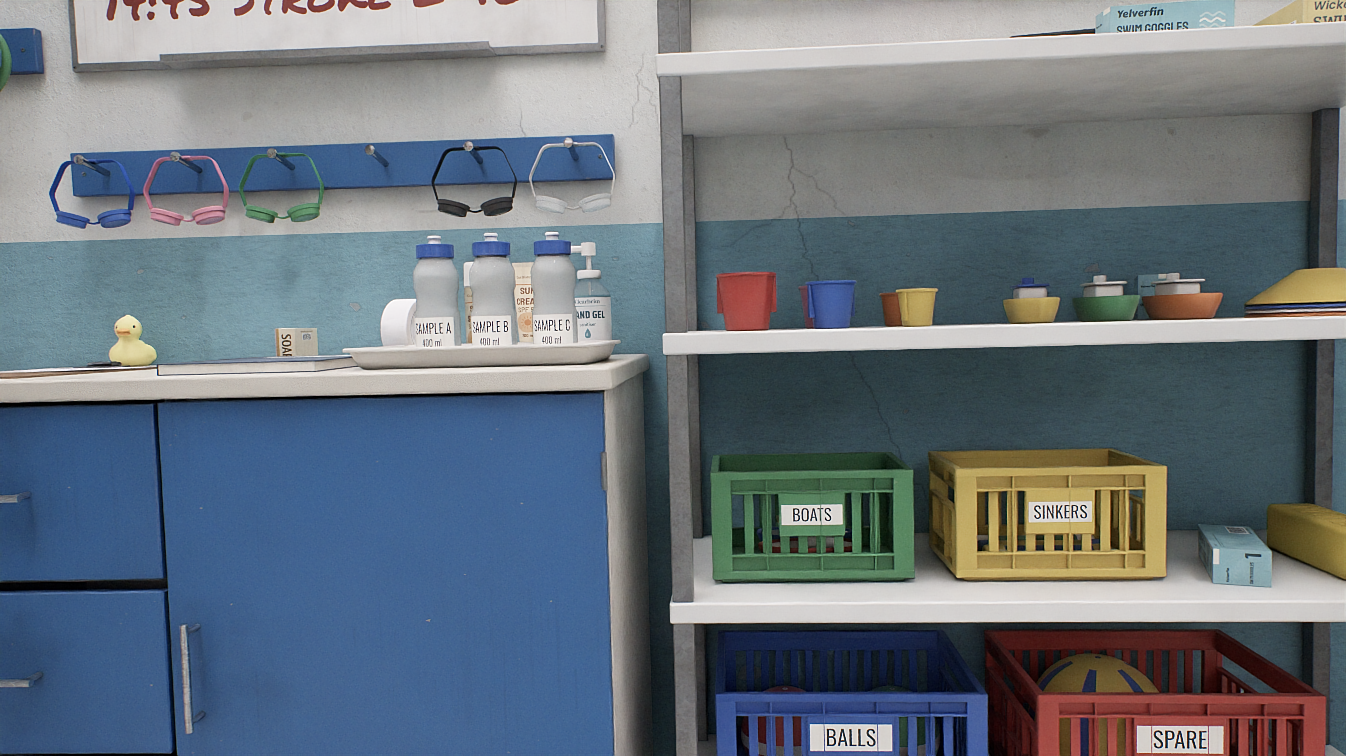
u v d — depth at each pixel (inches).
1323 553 56.12
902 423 69.14
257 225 71.16
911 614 52.28
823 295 54.76
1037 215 67.63
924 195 68.03
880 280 68.59
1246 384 67.49
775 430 69.75
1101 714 55.03
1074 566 55.59
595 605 49.47
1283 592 52.48
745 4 67.95
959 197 67.89
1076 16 66.62
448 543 49.75
